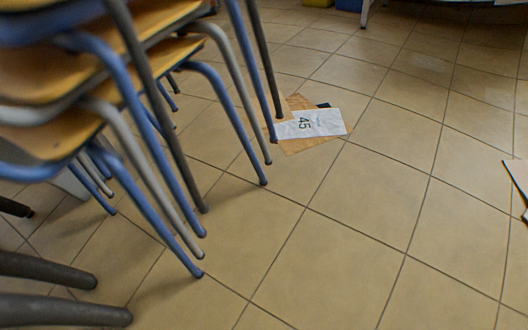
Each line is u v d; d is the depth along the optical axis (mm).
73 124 272
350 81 964
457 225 636
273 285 613
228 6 313
